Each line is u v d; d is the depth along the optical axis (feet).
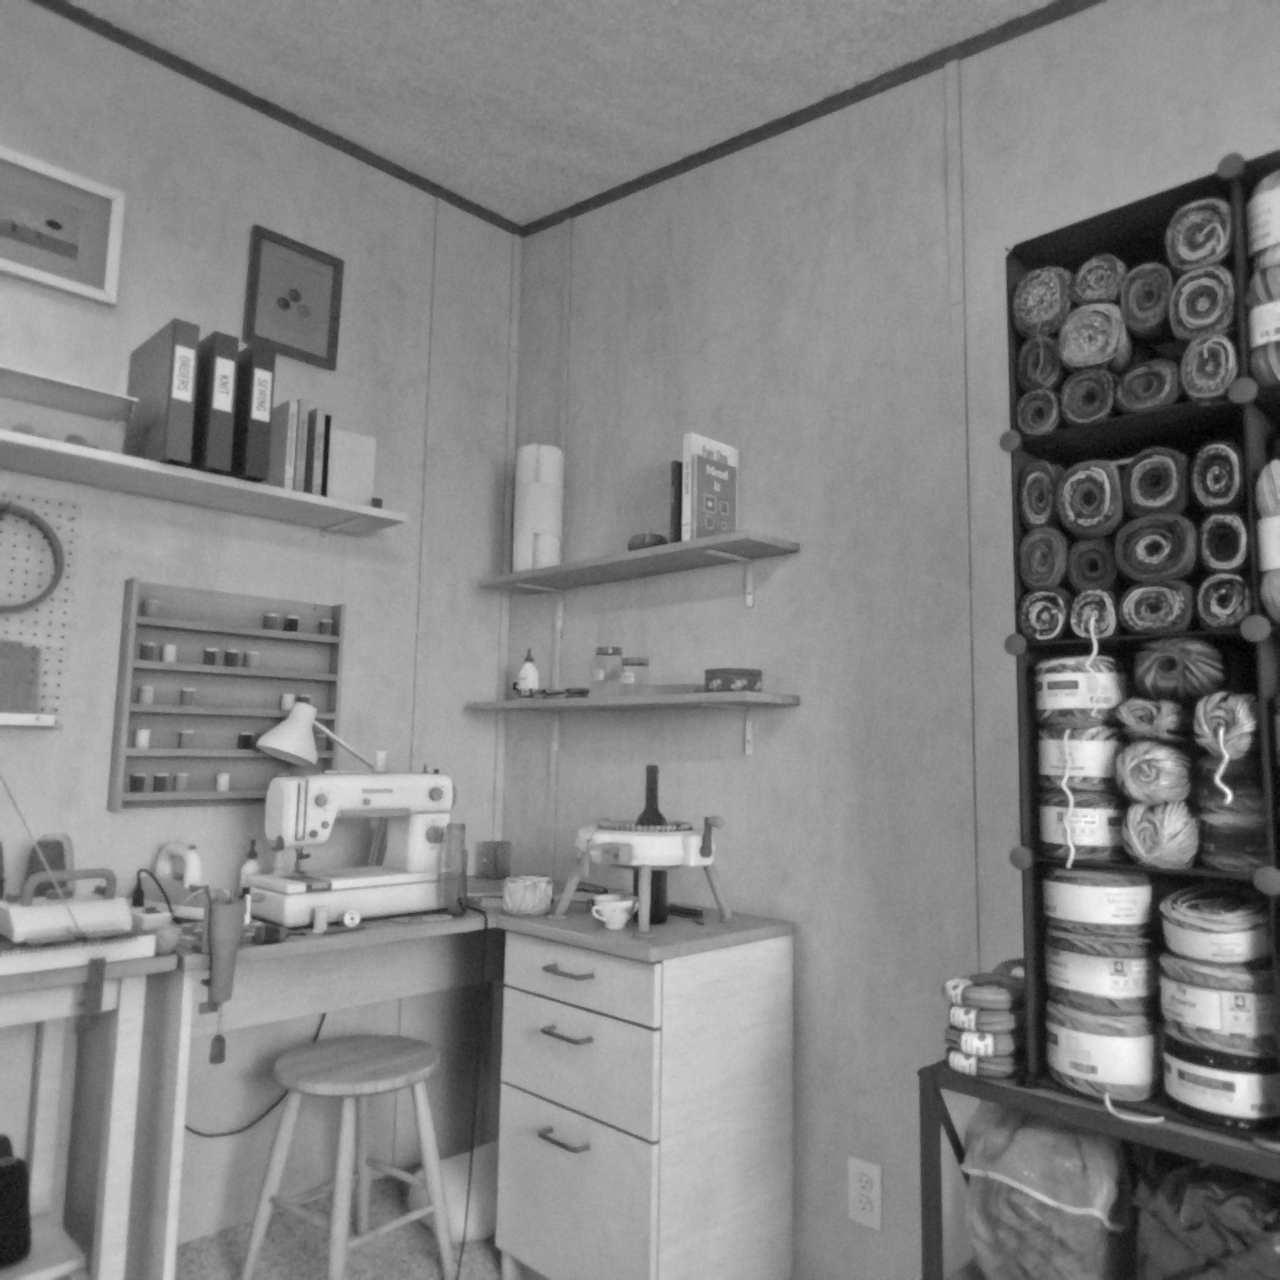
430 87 7.680
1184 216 4.303
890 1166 6.184
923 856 6.224
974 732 6.061
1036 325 4.752
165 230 7.463
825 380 7.120
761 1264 6.302
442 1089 8.658
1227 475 4.100
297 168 8.276
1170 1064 4.100
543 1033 6.274
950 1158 5.914
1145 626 4.265
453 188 9.311
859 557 6.772
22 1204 5.656
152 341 6.838
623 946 5.927
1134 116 5.723
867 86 7.068
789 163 7.558
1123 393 4.423
